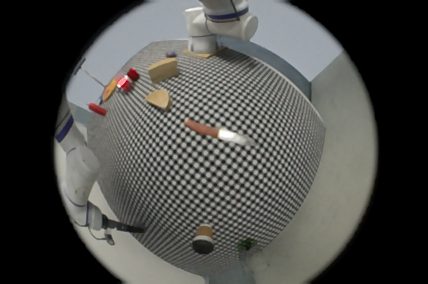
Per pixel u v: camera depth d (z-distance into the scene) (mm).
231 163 289
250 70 334
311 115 316
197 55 333
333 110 551
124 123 303
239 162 290
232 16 76
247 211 272
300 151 295
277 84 328
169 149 292
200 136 297
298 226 463
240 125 302
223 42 1505
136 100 315
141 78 333
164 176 283
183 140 295
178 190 278
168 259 226
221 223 266
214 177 284
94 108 194
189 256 239
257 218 268
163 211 268
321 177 550
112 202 256
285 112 311
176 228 260
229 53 350
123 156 287
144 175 281
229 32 168
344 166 273
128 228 143
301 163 289
